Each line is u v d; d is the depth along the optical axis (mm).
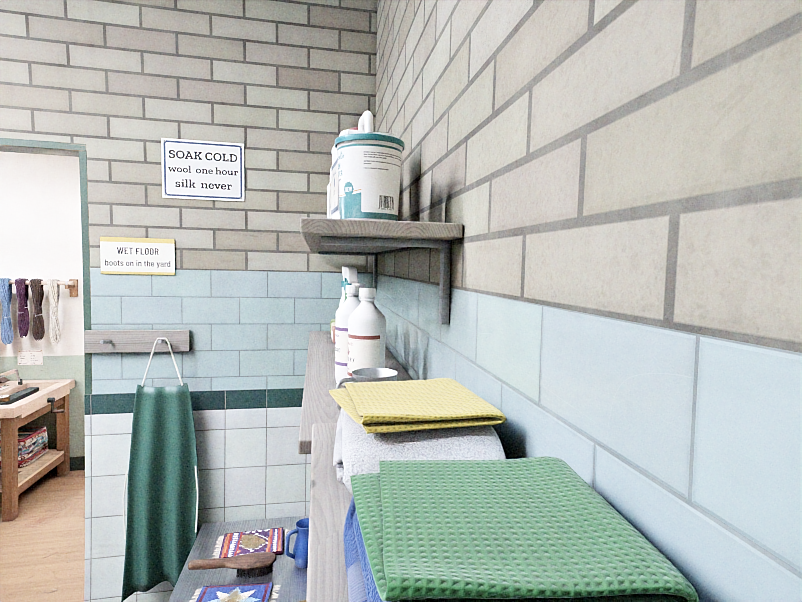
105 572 1866
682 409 304
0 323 4227
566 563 256
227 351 1885
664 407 319
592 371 400
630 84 358
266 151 1859
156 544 1839
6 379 4223
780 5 247
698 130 294
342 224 715
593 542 277
